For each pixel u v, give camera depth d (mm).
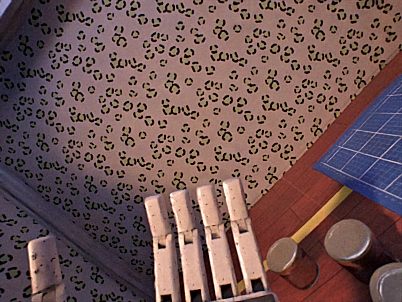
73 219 551
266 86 487
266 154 521
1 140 502
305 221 358
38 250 112
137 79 479
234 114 500
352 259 192
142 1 443
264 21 456
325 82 486
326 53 472
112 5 443
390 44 469
